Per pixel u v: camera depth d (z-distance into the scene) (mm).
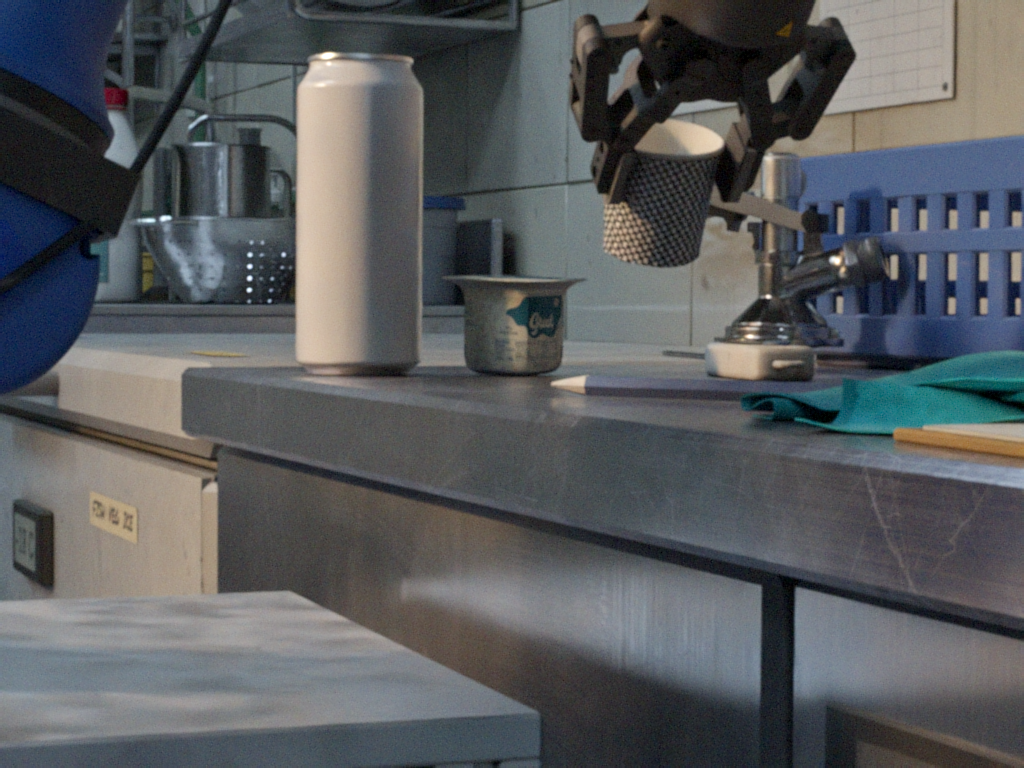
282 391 1149
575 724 870
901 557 621
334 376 1197
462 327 2637
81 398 1704
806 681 719
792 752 736
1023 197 1231
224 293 2654
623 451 782
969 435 651
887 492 627
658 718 805
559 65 2553
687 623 783
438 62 2901
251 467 1273
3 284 722
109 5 776
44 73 744
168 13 4176
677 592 790
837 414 796
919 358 1328
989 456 624
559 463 832
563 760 881
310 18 2555
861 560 640
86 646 929
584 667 862
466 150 2816
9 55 739
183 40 2976
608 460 794
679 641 789
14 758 730
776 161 1344
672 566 794
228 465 1317
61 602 1061
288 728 761
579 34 1073
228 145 2882
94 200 741
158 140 754
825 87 1114
